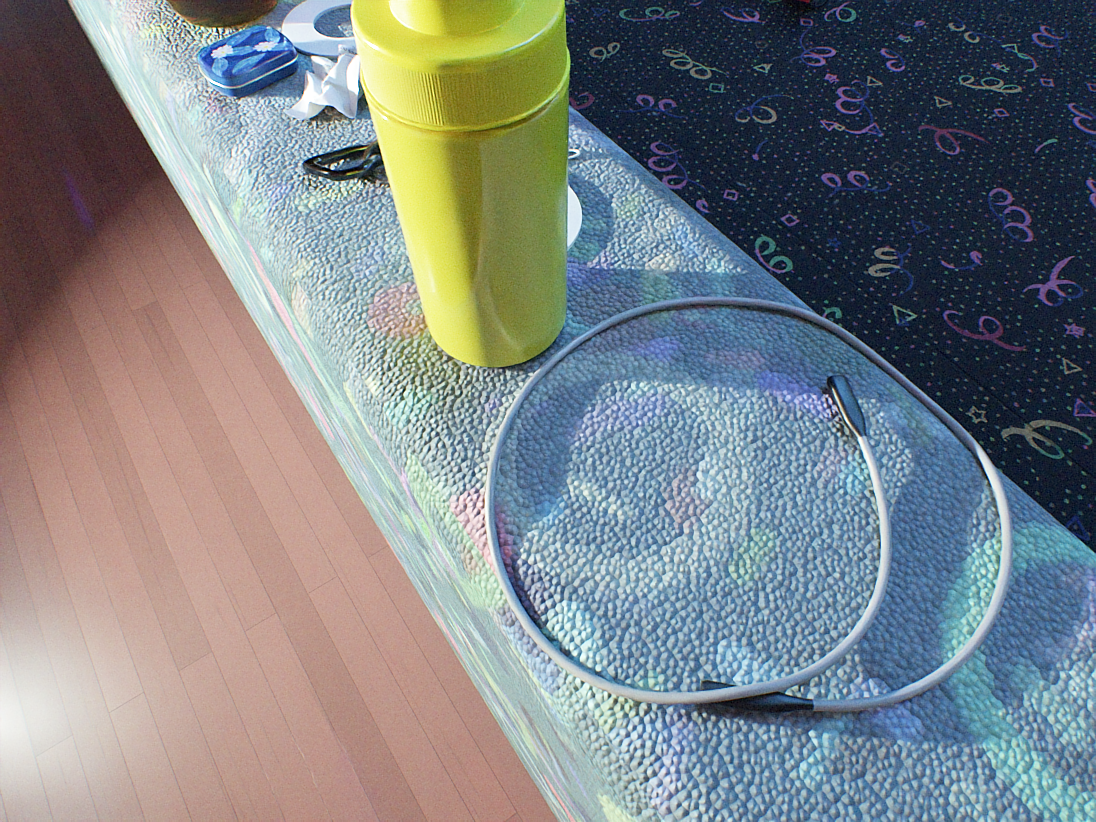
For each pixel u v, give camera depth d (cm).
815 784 23.9
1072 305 156.7
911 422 32.0
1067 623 27.0
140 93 68.0
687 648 26.4
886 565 27.8
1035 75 207.5
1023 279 160.9
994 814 23.4
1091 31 222.3
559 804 60.7
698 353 34.1
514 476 30.3
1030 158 185.5
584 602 27.3
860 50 213.4
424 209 25.2
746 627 26.8
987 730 24.8
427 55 20.1
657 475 30.4
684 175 179.8
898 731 24.8
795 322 35.2
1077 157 186.1
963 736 24.7
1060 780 23.9
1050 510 128.6
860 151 186.1
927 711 25.2
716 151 185.3
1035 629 26.8
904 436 31.6
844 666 26.0
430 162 23.0
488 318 29.9
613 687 25.3
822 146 187.0
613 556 28.4
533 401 32.5
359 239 38.2
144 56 49.9
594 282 36.6
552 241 28.0
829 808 23.5
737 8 226.3
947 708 25.2
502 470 30.5
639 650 26.3
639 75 204.4
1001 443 136.5
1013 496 30.1
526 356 33.0
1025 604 27.4
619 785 25.2
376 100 22.4
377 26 20.8
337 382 37.6
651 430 31.7
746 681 25.7
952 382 144.5
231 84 44.4
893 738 24.7
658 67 206.8
